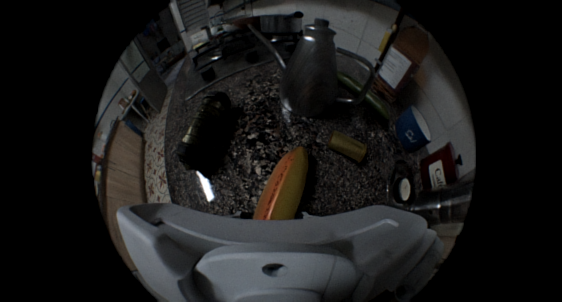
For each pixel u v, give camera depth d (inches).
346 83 7.86
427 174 5.15
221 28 20.69
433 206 3.01
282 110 7.49
